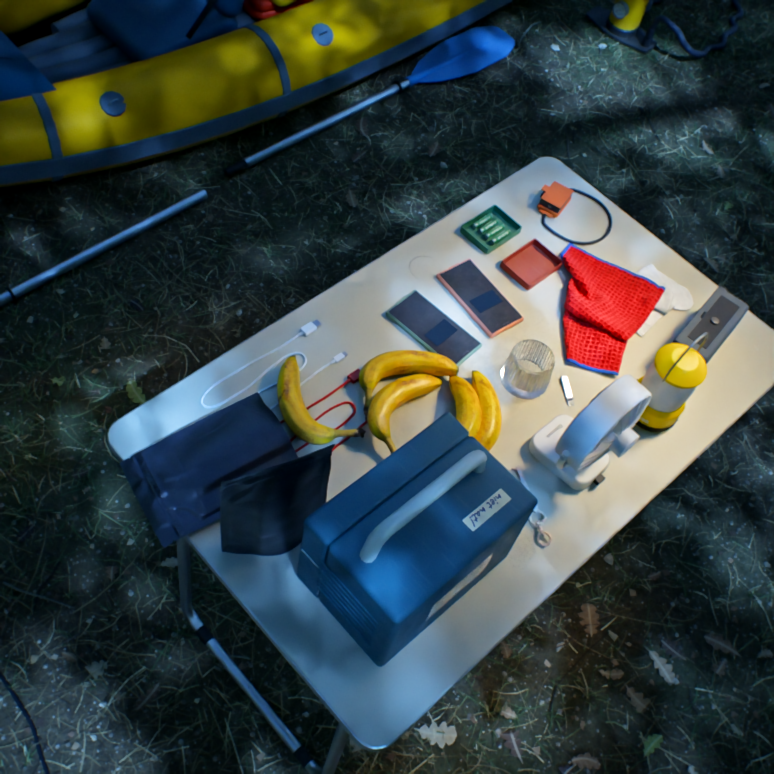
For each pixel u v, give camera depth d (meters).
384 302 1.575
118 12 2.743
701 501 2.255
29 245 2.431
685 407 1.533
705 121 3.036
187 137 2.524
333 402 1.456
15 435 2.127
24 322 2.301
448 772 1.852
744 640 2.079
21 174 2.345
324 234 2.569
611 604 2.087
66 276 2.392
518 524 1.197
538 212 1.733
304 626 1.258
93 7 2.749
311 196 2.646
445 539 1.145
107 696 1.846
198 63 2.496
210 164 2.663
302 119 2.812
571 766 1.887
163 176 2.619
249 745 1.834
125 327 2.328
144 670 1.887
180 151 2.679
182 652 1.915
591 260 1.678
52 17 2.816
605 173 2.845
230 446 1.342
